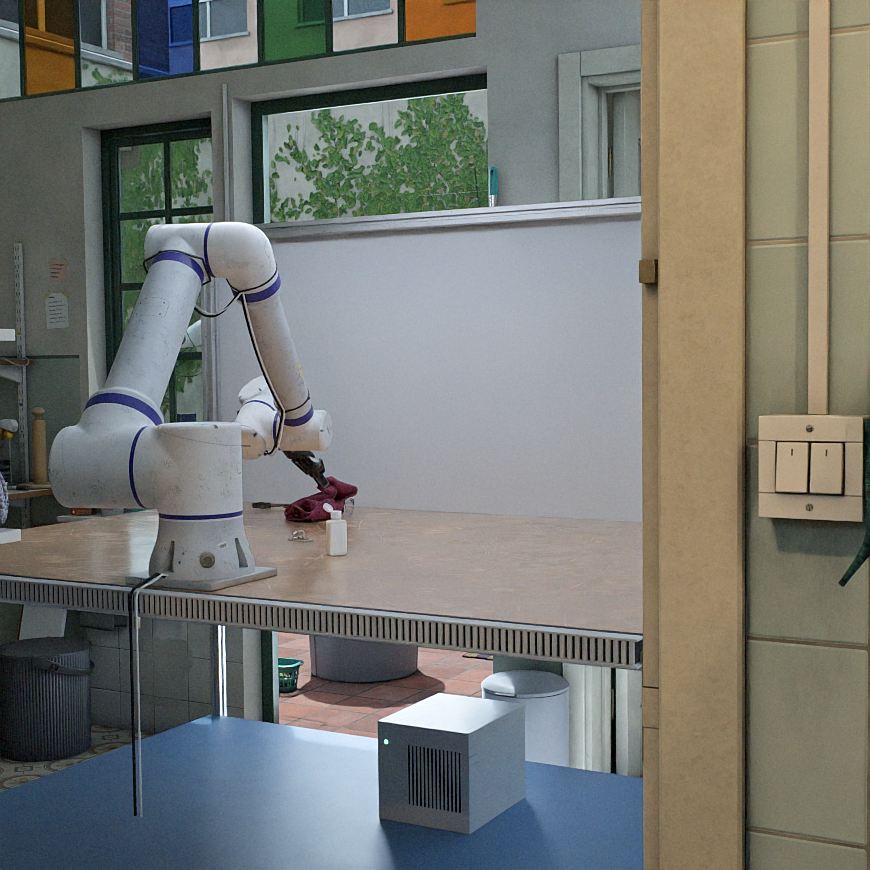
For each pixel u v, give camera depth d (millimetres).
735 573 1040
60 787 3374
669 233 1050
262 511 3743
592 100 3825
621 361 3407
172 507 2511
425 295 3673
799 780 1041
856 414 1005
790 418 999
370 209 7801
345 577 2591
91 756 4427
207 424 2523
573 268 3457
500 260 3557
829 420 985
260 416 3360
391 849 2919
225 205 4407
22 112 4821
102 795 3307
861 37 989
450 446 3660
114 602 2507
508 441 3574
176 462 2501
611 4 3749
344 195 7880
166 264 2888
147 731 4699
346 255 3789
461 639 2152
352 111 7829
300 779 3415
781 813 1049
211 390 3997
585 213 3390
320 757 3602
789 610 1037
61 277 4774
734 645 1043
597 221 3418
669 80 1043
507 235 3543
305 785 3366
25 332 4872
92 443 2551
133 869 2822
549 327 3499
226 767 3523
